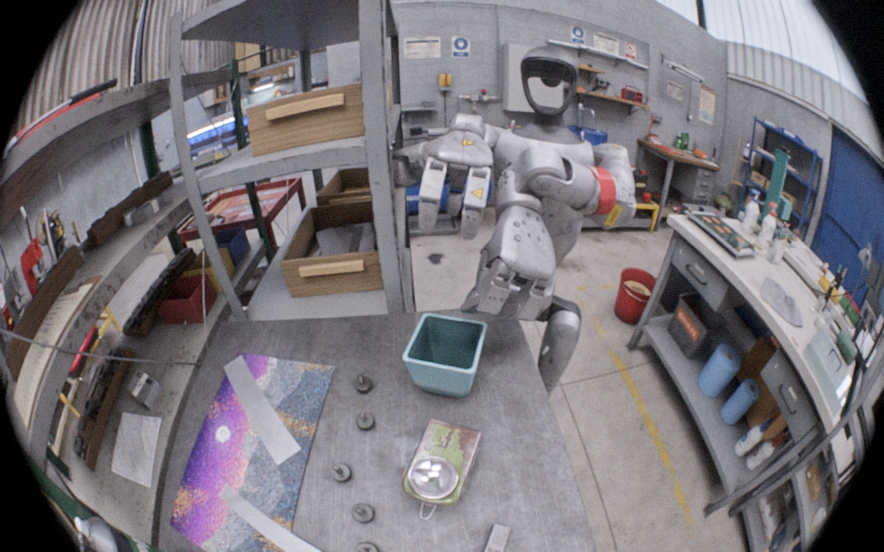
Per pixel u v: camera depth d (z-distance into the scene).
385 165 0.455
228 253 0.710
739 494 0.478
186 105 3.040
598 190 0.353
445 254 2.327
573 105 2.452
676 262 1.103
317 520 0.257
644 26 1.855
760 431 0.543
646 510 0.764
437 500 0.272
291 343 0.498
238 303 0.571
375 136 0.426
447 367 0.355
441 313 0.563
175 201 0.466
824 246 1.164
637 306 1.560
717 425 0.821
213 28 0.293
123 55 1.160
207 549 0.166
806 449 0.295
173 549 0.135
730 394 0.923
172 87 0.290
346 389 0.427
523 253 0.340
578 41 2.052
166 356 0.469
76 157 0.234
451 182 0.470
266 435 0.343
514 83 2.175
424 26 1.950
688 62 2.030
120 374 0.375
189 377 0.438
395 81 1.060
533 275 0.347
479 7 1.864
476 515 0.276
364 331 0.527
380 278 0.682
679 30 1.788
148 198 0.528
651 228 2.617
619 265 2.185
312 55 4.857
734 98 2.069
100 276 0.236
